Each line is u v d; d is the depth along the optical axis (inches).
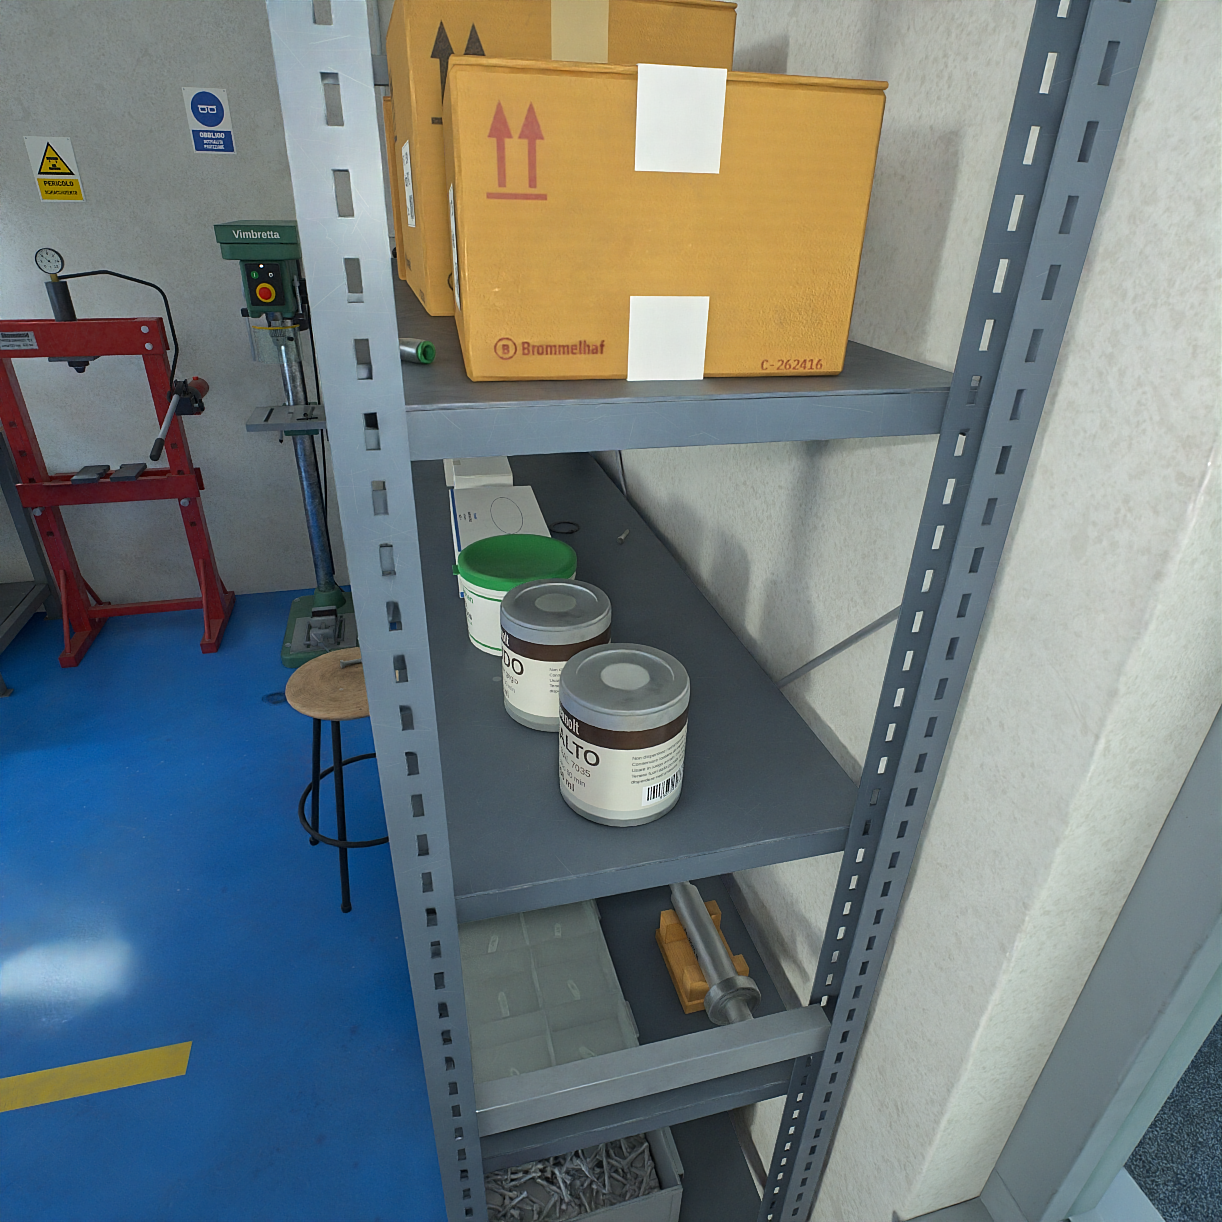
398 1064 68.05
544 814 25.73
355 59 11.68
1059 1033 24.79
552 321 17.55
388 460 14.63
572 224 16.69
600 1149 41.82
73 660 122.53
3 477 123.98
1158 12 14.99
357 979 75.37
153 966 75.98
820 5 26.17
